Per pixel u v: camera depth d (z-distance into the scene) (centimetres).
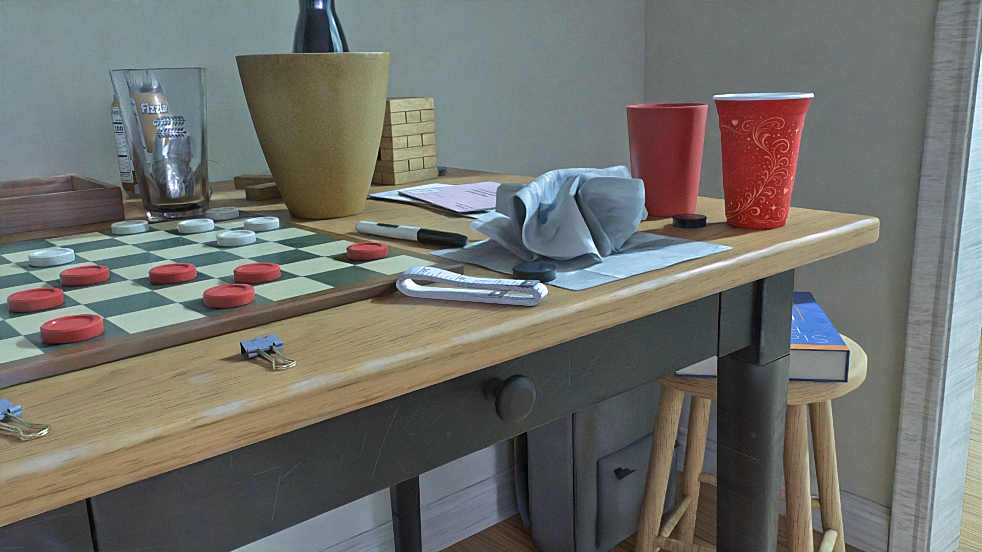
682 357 68.2
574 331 50.8
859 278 142.9
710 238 67.4
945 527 145.3
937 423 137.0
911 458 140.4
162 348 44.9
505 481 163.1
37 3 100.4
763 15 147.8
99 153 107.4
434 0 135.5
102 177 108.1
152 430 35.3
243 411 37.7
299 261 60.4
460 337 45.5
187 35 111.8
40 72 101.8
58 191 96.7
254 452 44.8
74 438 34.4
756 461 77.3
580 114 160.9
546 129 155.9
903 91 131.8
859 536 150.5
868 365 144.6
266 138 79.8
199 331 46.1
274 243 67.1
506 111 149.0
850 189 141.2
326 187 80.6
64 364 41.7
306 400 39.7
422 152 107.0
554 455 143.5
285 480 46.3
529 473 149.8
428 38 136.0
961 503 148.3
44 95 102.4
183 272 55.5
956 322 133.8
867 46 134.9
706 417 137.8
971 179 128.1
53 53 102.3
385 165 104.9
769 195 69.1
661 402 120.5
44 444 34.0
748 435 77.4
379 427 49.8
